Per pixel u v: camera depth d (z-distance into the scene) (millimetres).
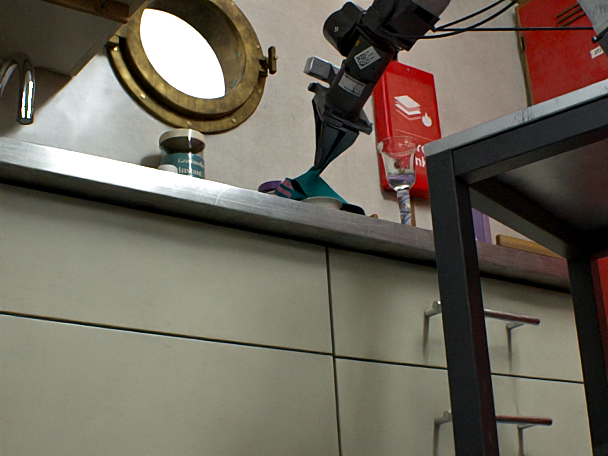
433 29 1392
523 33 2650
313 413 1179
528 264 1439
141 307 1089
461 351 955
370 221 1278
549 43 2565
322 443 1172
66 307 1036
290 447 1144
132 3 1597
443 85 2429
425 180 2213
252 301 1180
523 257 1437
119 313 1071
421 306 1340
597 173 1099
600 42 1122
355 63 1406
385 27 1380
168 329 1100
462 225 996
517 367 1415
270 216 1185
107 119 1824
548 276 1467
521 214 1129
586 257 1270
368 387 1241
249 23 2099
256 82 2029
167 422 1062
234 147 1980
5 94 1713
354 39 1436
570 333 1511
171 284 1121
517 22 2674
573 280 1274
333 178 2110
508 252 1420
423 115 2280
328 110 1416
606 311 2280
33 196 1054
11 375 975
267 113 2060
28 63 1452
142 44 1890
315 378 1197
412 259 1357
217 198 1147
